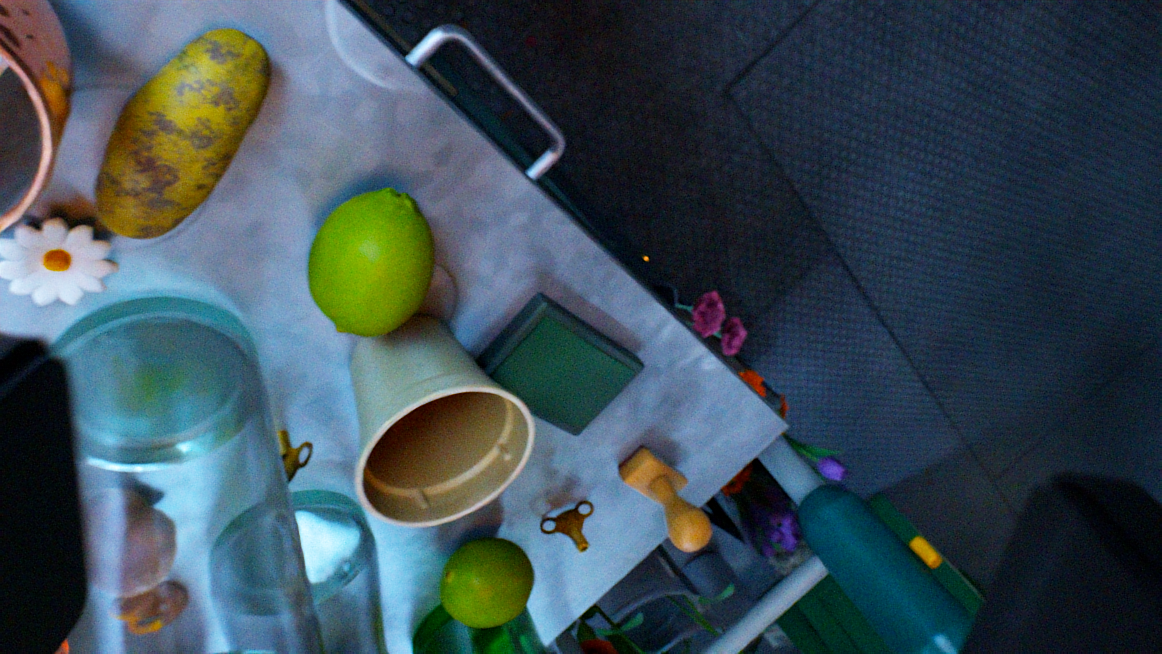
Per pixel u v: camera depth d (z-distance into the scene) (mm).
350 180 400
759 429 674
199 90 317
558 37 1386
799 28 1586
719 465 677
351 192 403
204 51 317
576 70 1435
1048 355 2816
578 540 592
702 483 681
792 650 1576
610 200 1626
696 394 611
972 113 1944
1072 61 1998
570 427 549
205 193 345
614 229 985
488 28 1325
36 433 67
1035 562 71
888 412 2566
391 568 572
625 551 688
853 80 1722
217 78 318
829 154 1812
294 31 351
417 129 400
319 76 366
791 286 2016
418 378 401
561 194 951
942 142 1955
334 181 396
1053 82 2011
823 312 2132
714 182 1718
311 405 464
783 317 2071
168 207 336
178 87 315
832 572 642
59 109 253
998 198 2180
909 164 1948
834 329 2195
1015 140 2073
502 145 579
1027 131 2074
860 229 2002
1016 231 2305
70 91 272
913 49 1747
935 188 2041
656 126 1575
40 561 70
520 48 1367
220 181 373
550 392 521
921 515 3107
